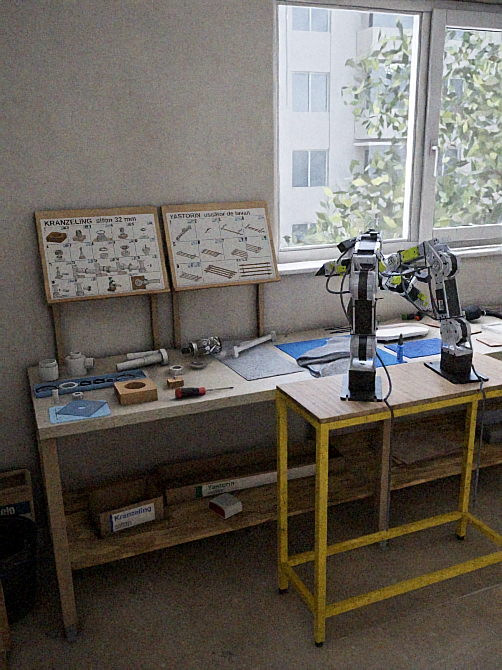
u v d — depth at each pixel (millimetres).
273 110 2567
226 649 1994
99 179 2294
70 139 2221
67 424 1839
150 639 2043
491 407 3280
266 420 2847
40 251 2208
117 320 2459
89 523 2302
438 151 2839
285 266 2711
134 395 1971
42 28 2098
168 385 2125
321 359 2298
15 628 2105
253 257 2492
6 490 2289
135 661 1954
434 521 2440
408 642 2006
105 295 2255
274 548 2507
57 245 2231
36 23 2088
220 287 2590
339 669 1906
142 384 2057
